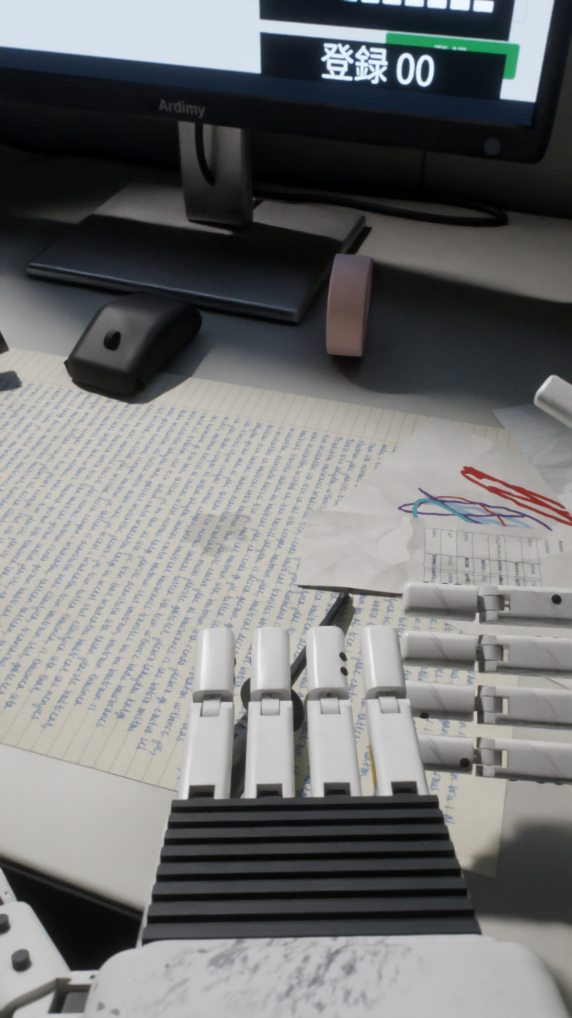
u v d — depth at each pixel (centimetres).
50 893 33.9
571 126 75.0
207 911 18.6
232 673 29.6
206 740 26.7
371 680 29.1
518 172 79.1
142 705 39.0
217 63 60.6
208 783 25.1
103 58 63.2
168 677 40.2
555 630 42.2
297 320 63.8
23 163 88.4
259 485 50.4
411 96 57.5
